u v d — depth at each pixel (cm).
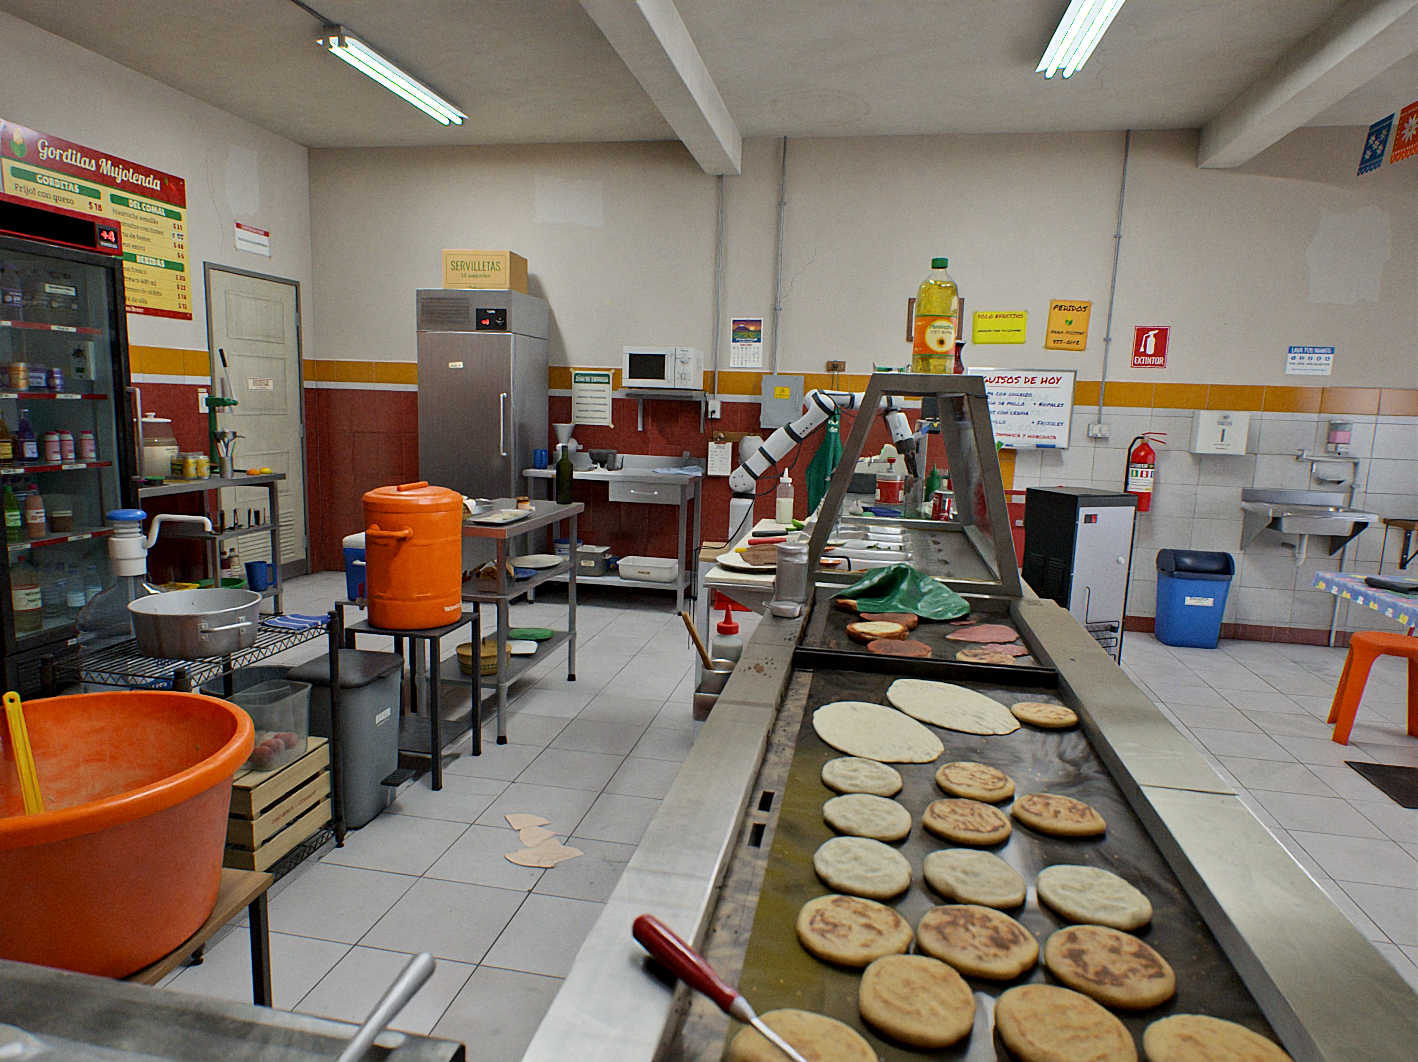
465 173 600.2
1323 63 369.0
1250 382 527.3
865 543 287.8
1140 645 527.4
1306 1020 64.2
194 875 148.0
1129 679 144.8
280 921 227.6
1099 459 549.1
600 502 615.5
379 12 391.6
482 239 604.7
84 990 66.9
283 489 615.1
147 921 140.8
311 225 627.1
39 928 129.8
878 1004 67.2
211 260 537.5
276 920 228.0
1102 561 362.1
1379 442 518.3
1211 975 74.4
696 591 604.4
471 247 607.0
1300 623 541.0
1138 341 535.4
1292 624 541.8
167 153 499.8
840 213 557.7
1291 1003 66.0
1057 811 99.9
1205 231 520.1
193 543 536.3
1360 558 529.2
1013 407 553.4
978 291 548.9
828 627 186.0
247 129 560.5
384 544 295.8
